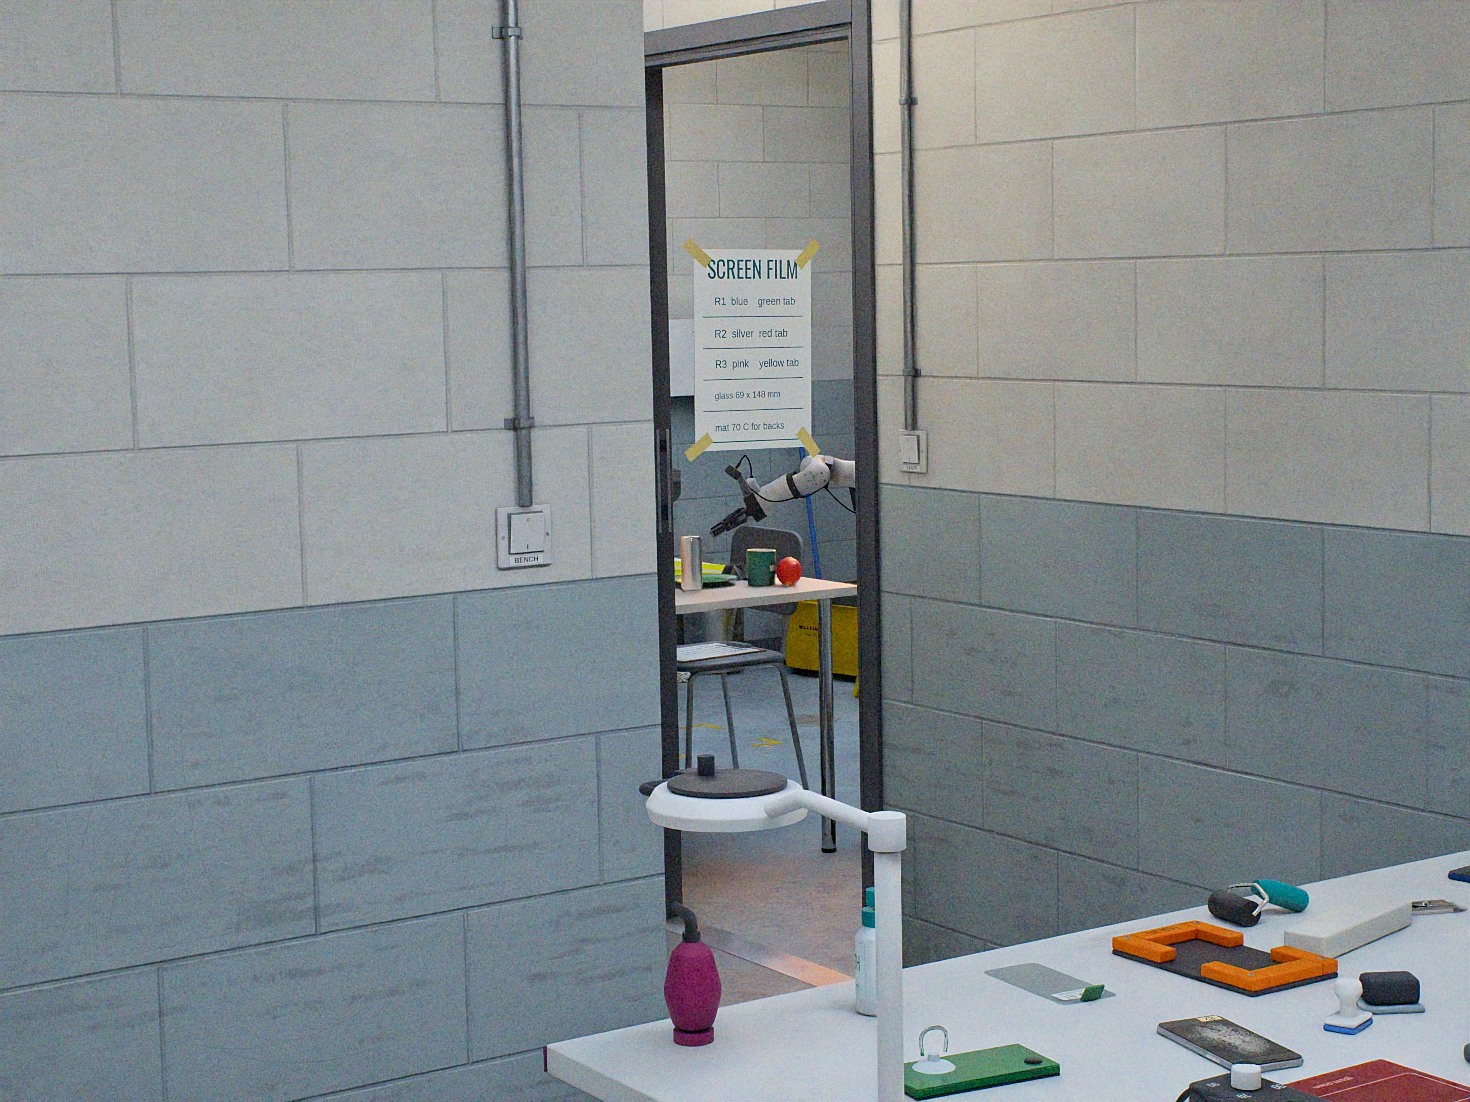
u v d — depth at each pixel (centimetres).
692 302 1012.2
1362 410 413.1
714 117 1011.2
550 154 355.8
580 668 365.1
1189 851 455.1
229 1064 339.5
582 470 362.7
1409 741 410.3
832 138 1044.0
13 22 312.7
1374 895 284.7
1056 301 473.4
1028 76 475.1
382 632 347.0
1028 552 485.7
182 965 334.6
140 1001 331.8
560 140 356.5
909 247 506.8
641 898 374.0
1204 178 438.9
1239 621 440.1
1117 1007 253.8
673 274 1006.2
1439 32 394.3
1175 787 456.8
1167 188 446.6
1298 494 426.2
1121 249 457.6
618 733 369.6
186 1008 335.4
